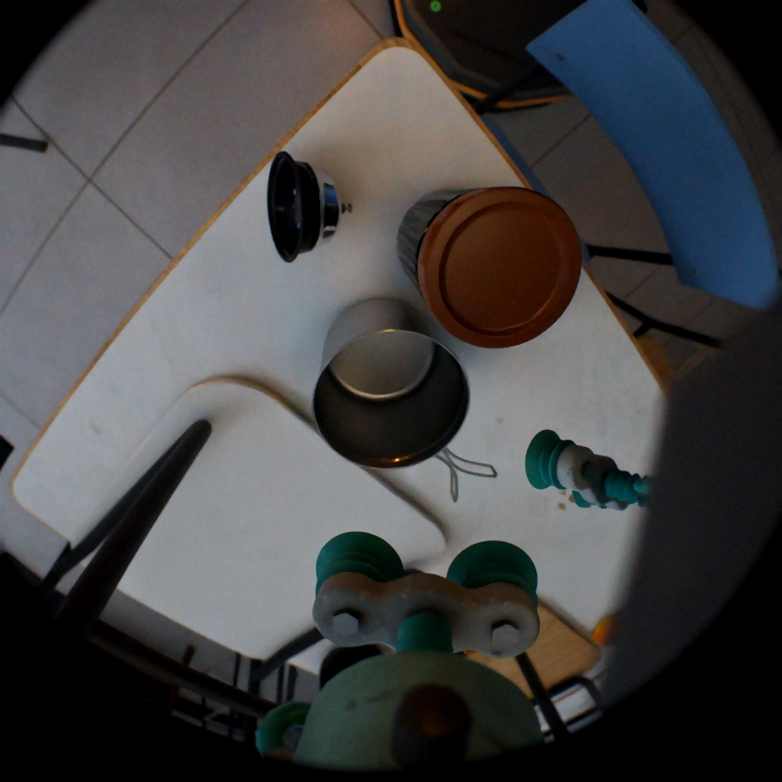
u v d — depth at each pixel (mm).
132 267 1045
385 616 110
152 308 356
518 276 228
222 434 394
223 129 952
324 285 364
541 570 534
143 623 1556
